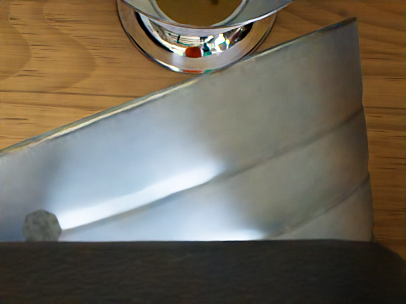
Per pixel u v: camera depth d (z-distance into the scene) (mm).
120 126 85
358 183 99
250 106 86
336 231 95
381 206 234
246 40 235
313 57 90
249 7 225
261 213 89
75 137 86
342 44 94
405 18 237
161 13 231
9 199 92
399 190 234
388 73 236
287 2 172
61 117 244
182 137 85
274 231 91
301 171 91
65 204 89
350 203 97
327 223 94
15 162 89
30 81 246
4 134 246
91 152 86
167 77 242
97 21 245
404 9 237
